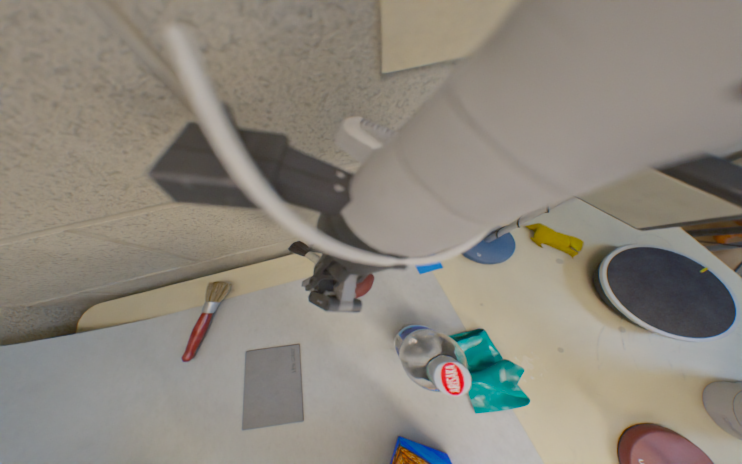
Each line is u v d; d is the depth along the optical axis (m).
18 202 0.190
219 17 0.117
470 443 0.338
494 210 0.080
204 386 0.379
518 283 0.446
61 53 0.113
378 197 0.097
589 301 0.427
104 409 0.350
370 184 0.100
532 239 0.481
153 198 0.229
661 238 0.482
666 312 0.378
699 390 0.362
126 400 0.362
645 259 0.420
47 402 0.327
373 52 0.153
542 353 0.390
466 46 0.163
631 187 0.178
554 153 0.057
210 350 0.403
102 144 0.163
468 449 0.335
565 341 0.398
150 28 0.114
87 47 0.114
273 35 0.130
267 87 0.156
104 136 0.158
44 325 0.411
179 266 0.422
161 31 0.116
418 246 0.108
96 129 0.152
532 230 0.494
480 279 0.451
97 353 0.379
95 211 0.224
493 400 0.357
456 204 0.081
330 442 0.342
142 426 0.352
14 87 0.121
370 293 0.442
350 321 0.420
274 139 0.104
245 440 0.346
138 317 0.433
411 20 0.139
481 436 0.341
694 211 0.161
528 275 0.452
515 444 0.336
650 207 0.183
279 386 0.374
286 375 0.381
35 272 0.302
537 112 0.053
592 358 0.385
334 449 0.339
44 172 0.171
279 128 0.191
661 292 0.393
